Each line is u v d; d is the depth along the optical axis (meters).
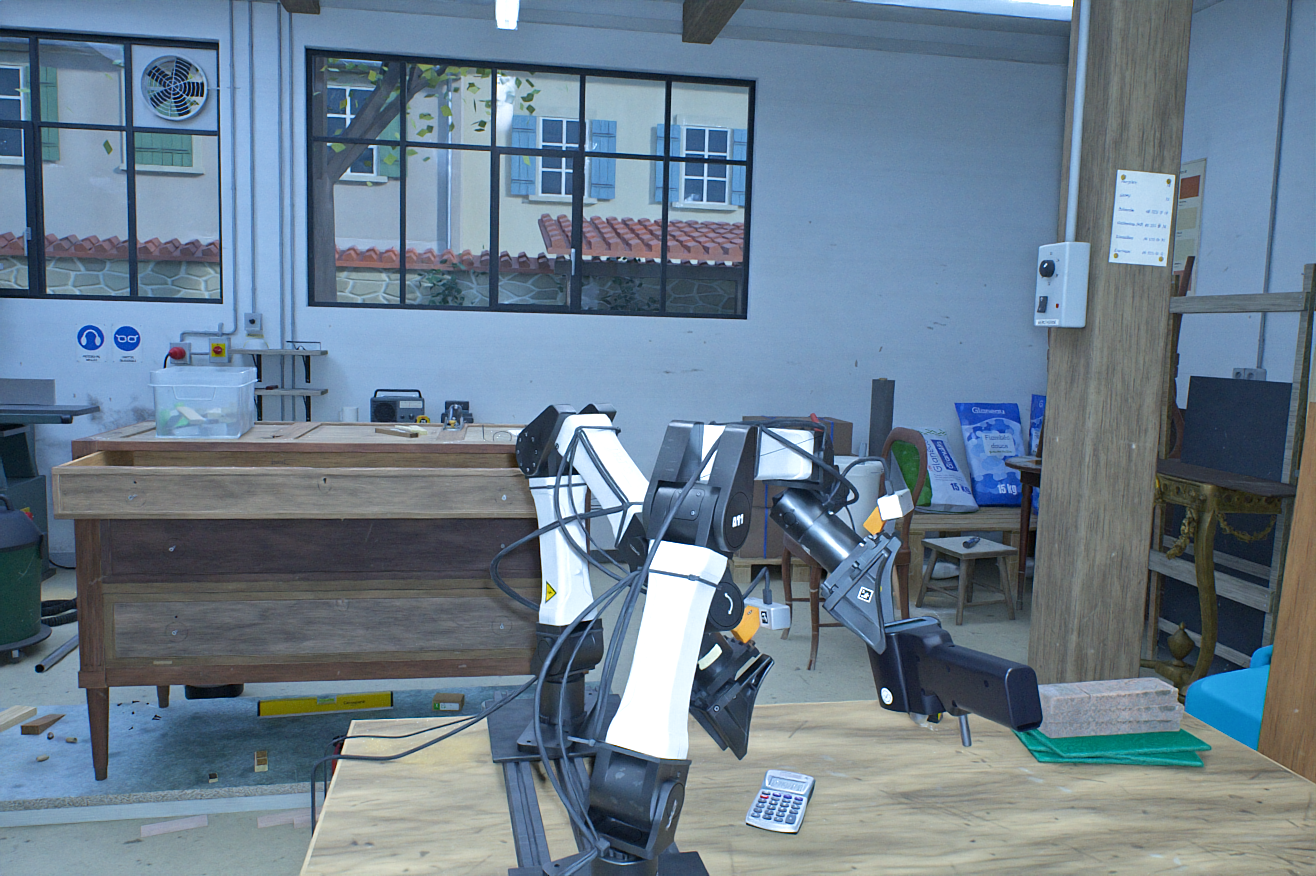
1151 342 1.629
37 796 2.448
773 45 5.275
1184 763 1.325
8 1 4.650
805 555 3.754
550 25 5.074
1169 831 1.160
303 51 4.892
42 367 4.851
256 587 2.540
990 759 1.350
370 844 1.084
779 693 3.503
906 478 5.303
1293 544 1.563
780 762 1.324
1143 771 1.323
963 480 5.330
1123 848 1.119
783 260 5.413
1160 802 1.234
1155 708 1.386
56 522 4.940
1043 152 5.595
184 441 2.472
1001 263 5.626
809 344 5.490
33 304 4.813
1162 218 1.606
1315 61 3.914
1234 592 3.367
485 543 2.629
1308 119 3.948
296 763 2.681
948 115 5.478
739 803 1.205
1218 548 3.690
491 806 1.179
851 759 1.339
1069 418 1.679
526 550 2.649
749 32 5.207
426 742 1.355
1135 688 1.393
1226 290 4.392
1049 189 5.625
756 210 5.358
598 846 0.877
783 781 1.227
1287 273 4.051
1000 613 4.607
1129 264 1.607
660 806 0.876
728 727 1.129
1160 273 1.618
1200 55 4.564
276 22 4.857
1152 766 1.340
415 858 1.059
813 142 5.369
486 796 1.204
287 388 5.025
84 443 2.432
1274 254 4.120
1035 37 5.513
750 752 1.353
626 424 5.368
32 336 4.828
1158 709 1.387
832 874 1.050
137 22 4.753
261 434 2.748
